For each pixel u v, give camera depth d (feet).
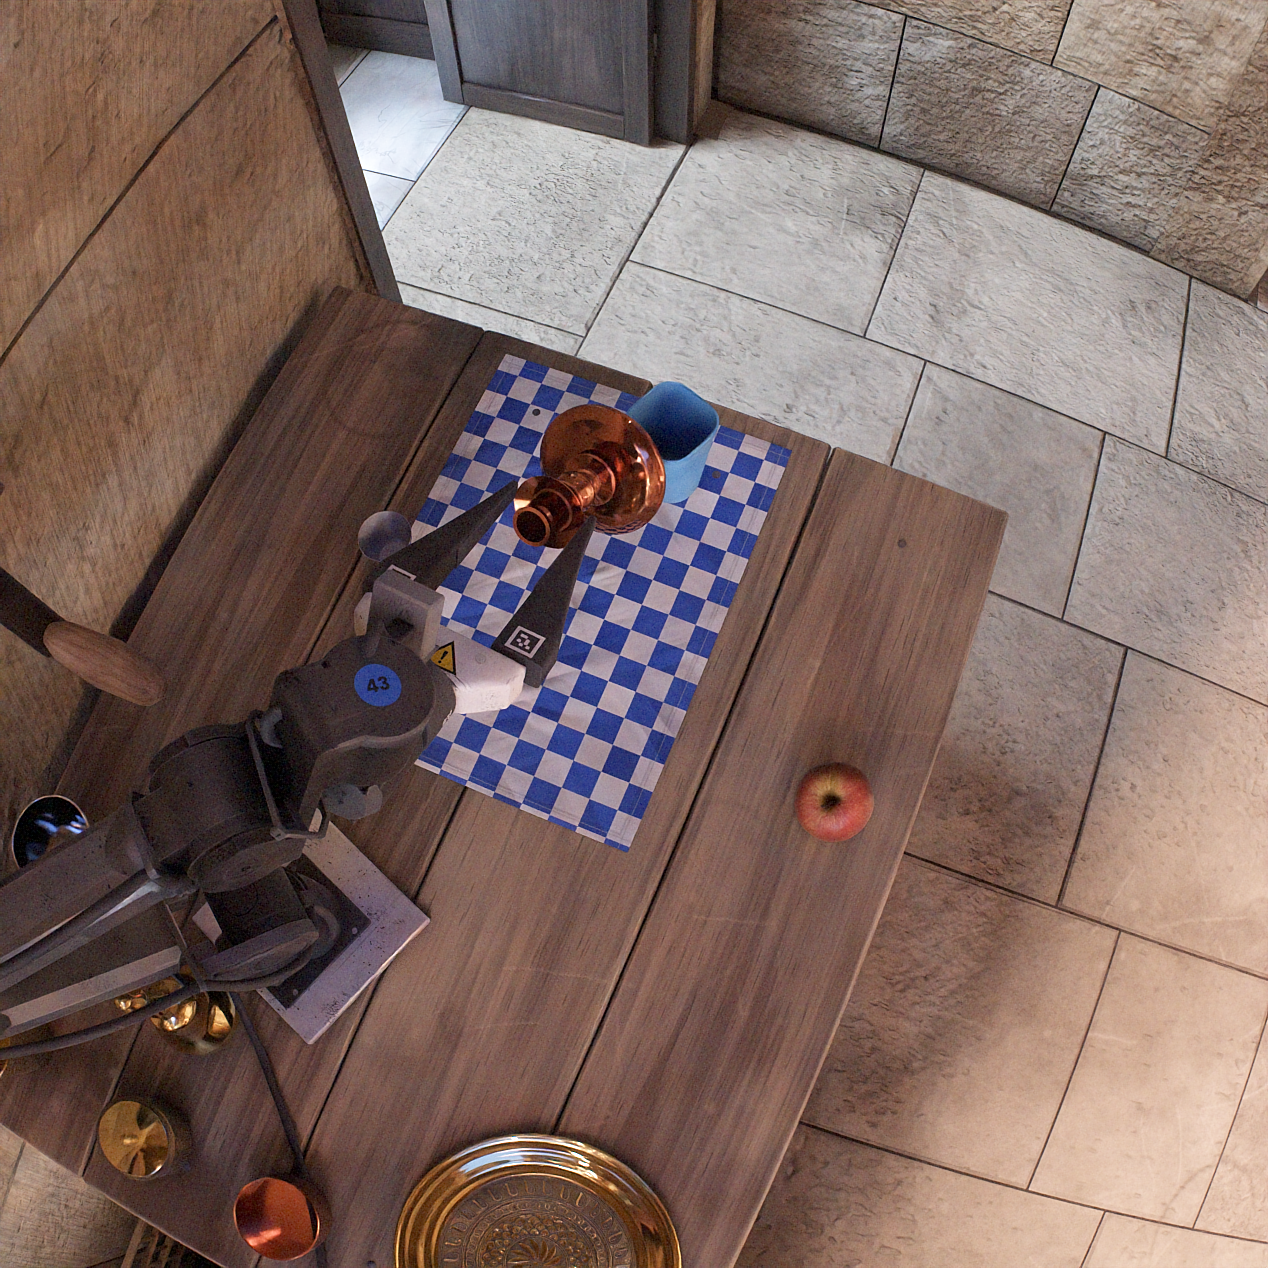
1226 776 5.663
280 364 3.472
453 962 2.724
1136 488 6.294
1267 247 6.283
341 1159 2.540
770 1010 2.670
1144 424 6.451
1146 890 5.462
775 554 3.095
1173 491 6.287
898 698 2.946
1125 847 5.550
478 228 7.020
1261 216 6.069
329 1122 2.574
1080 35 5.561
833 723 2.926
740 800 2.860
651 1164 2.537
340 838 2.802
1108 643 5.956
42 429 2.453
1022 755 5.747
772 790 2.867
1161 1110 5.030
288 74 2.796
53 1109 2.558
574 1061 2.633
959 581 3.059
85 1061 2.612
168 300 2.744
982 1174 4.978
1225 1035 5.150
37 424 2.427
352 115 7.468
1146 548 6.156
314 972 2.664
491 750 2.913
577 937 2.744
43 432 2.461
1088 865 5.525
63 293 2.337
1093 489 6.310
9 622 1.880
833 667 2.979
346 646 1.762
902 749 2.897
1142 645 5.948
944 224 7.000
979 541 3.101
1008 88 6.204
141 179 2.435
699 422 2.978
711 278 6.836
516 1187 2.512
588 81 6.850
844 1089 5.169
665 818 2.847
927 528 3.117
